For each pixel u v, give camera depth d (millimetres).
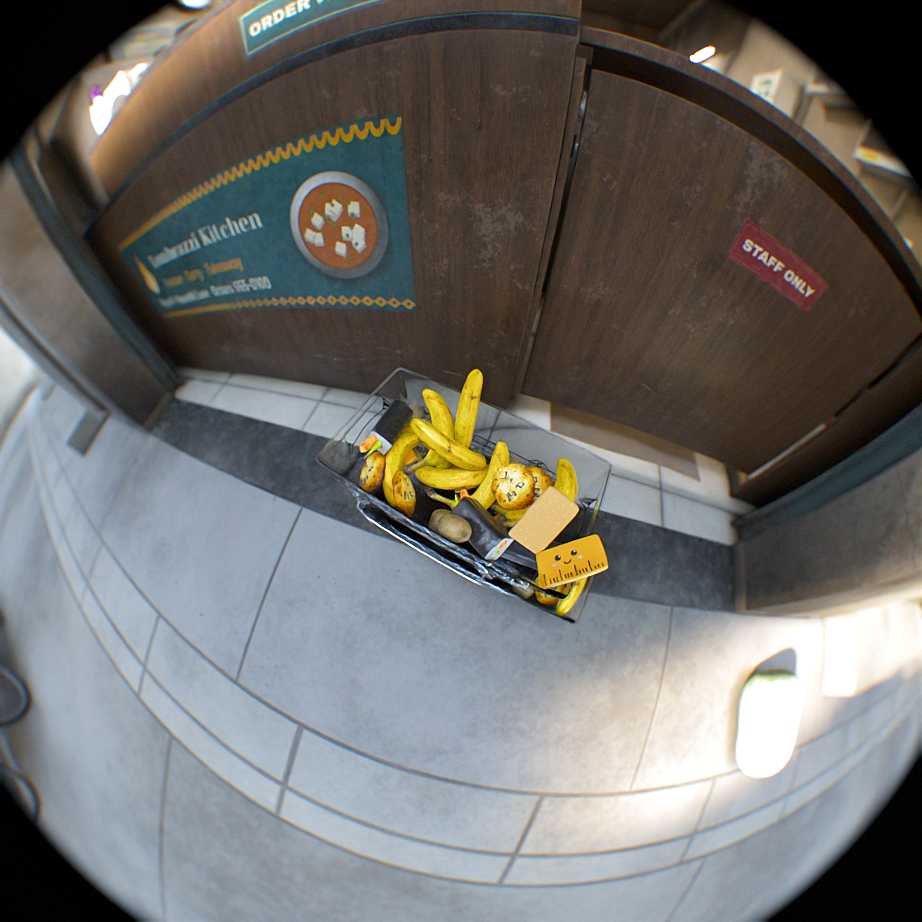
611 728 446
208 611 560
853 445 290
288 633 561
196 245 436
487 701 504
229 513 702
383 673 533
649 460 795
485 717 485
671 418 615
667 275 339
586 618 588
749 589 515
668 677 490
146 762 263
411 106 196
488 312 531
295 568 640
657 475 772
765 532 516
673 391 545
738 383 432
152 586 565
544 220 331
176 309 678
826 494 334
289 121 202
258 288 576
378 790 383
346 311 614
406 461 544
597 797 350
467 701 505
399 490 465
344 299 580
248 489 742
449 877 243
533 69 120
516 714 486
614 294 420
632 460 796
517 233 366
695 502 725
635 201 258
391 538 688
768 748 218
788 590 374
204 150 208
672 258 309
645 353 499
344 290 556
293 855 233
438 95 177
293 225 407
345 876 219
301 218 392
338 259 481
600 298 439
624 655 535
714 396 495
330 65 120
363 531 693
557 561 379
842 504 263
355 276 517
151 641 483
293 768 387
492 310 524
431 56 119
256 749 396
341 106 191
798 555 373
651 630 558
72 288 292
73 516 636
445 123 218
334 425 849
